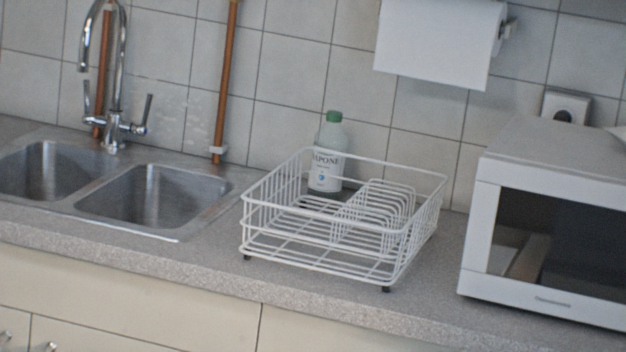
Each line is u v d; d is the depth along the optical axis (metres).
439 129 3.188
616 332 2.686
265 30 3.248
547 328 2.663
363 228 2.976
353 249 2.699
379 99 3.211
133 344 2.860
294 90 3.262
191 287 2.795
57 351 2.913
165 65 3.336
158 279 2.811
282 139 3.298
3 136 3.324
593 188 2.607
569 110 3.056
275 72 3.265
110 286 2.845
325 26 3.207
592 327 2.694
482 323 2.647
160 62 3.338
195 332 2.815
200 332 2.812
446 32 2.994
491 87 3.134
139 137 3.397
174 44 3.318
